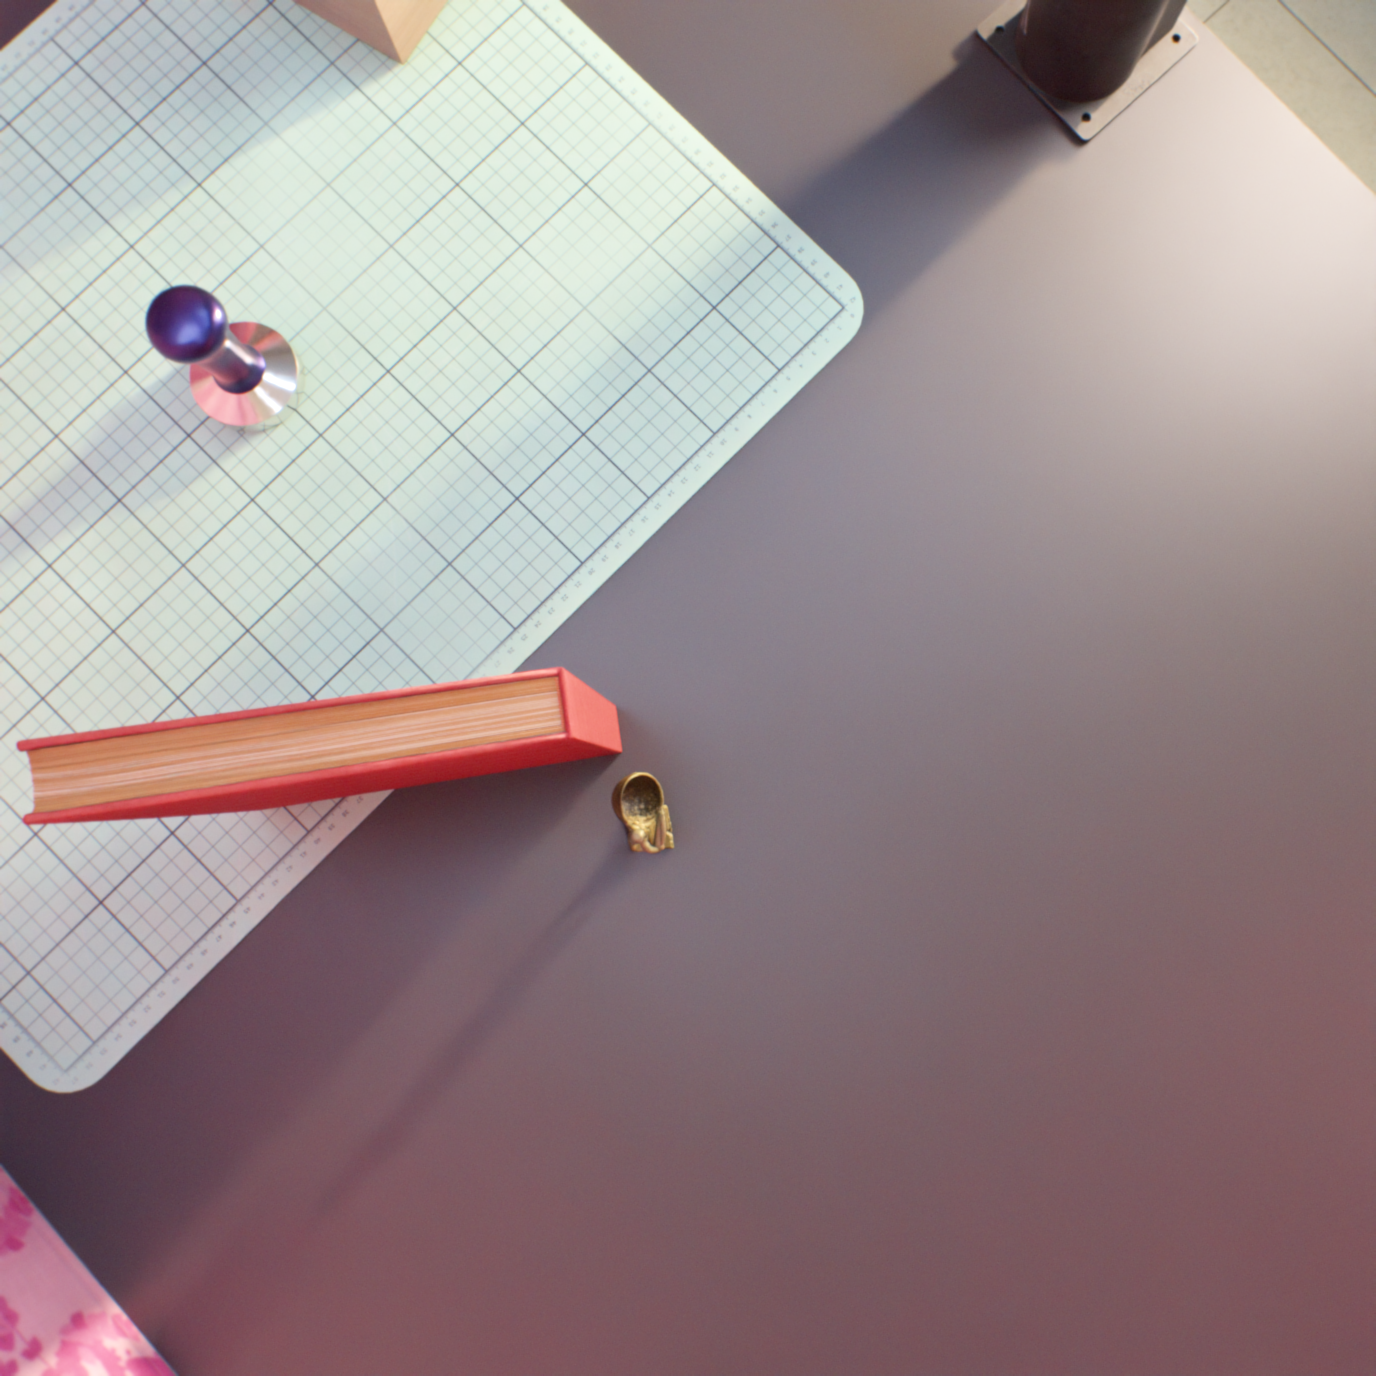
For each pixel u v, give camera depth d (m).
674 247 0.643
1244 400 0.641
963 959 0.611
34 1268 0.564
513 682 0.415
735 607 0.627
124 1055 0.600
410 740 0.411
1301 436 0.640
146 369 0.632
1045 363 0.642
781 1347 0.591
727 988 0.608
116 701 0.615
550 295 0.639
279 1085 0.600
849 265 0.645
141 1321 0.588
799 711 0.622
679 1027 0.606
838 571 0.629
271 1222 0.594
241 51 0.650
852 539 0.631
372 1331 0.589
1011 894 0.614
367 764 0.408
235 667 0.617
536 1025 0.605
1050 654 0.627
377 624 0.621
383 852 0.612
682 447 0.632
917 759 0.620
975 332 0.643
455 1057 0.603
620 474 0.630
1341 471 0.638
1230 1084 0.607
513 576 0.624
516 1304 0.592
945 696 0.624
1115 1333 0.594
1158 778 0.621
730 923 0.611
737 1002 0.607
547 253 0.641
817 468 0.634
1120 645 0.628
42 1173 0.594
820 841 0.616
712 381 0.636
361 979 0.606
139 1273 0.590
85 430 0.628
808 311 0.640
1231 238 0.650
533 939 0.609
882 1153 0.601
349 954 0.607
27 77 0.647
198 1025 0.602
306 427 0.630
